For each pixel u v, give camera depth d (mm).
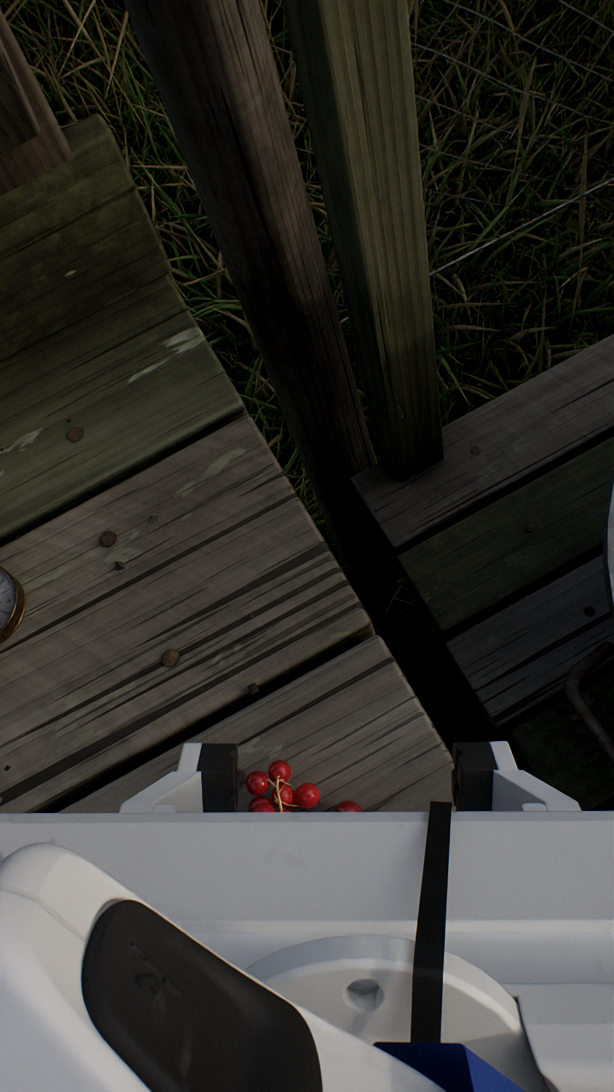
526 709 749
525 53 1589
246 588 455
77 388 516
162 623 455
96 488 495
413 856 206
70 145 447
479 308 1409
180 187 1621
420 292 630
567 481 817
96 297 523
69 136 449
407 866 203
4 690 455
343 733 420
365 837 212
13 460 504
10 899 98
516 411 851
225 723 431
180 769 256
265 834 213
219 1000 108
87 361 522
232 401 497
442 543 814
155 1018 99
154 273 529
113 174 464
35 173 444
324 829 215
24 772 437
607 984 171
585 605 773
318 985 159
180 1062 97
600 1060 157
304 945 164
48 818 221
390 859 205
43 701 449
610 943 184
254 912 190
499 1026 161
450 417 1386
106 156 454
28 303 504
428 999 156
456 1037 162
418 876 200
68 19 1803
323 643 439
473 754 262
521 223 1527
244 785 418
